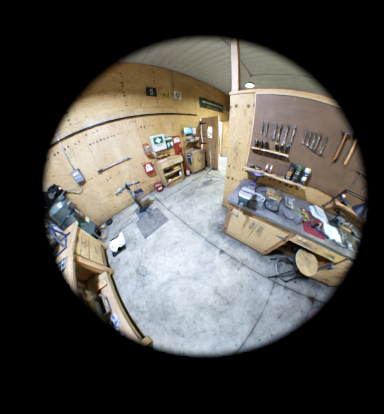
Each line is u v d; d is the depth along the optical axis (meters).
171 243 1.465
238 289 0.875
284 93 0.449
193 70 1.423
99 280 0.653
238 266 1.123
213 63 1.139
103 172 1.449
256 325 0.466
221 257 1.257
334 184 0.529
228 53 0.760
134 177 2.129
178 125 2.458
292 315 0.414
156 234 1.599
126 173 1.914
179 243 1.467
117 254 1.192
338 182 0.485
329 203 0.647
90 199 1.348
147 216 1.949
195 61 1.054
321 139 0.463
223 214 1.935
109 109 0.976
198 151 3.152
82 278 0.504
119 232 1.579
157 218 1.902
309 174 0.713
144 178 2.381
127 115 1.325
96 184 1.392
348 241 0.321
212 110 3.169
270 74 1.157
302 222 0.664
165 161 2.332
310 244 0.550
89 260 0.641
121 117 1.253
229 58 0.910
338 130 0.294
